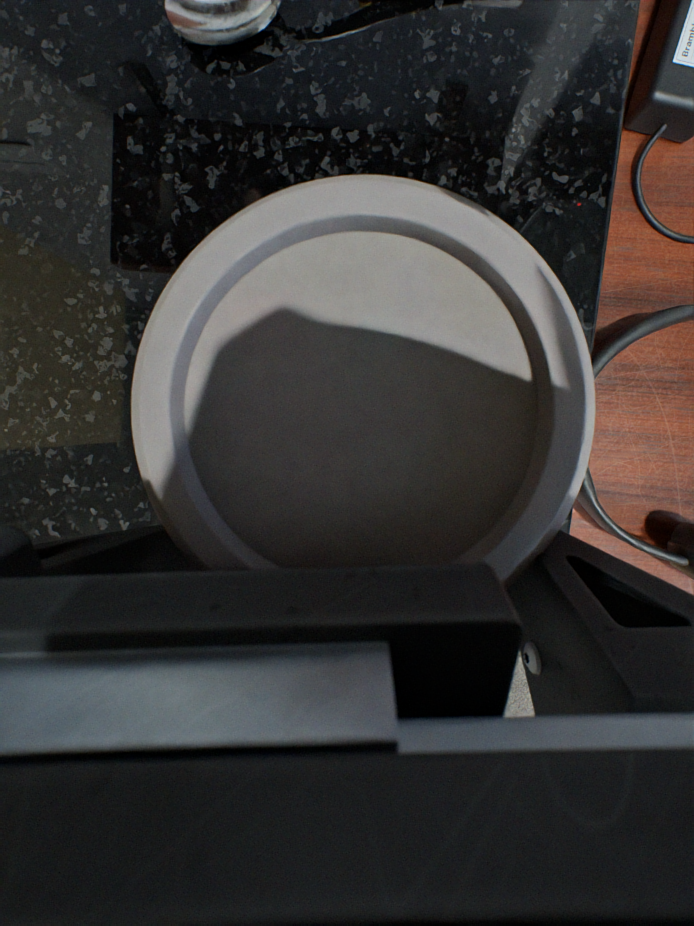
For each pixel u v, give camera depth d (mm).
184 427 60
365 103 156
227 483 61
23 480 171
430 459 60
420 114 156
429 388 59
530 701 1067
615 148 155
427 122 156
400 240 57
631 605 71
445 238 54
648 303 264
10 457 171
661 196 259
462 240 53
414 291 58
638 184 254
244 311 59
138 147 159
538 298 53
